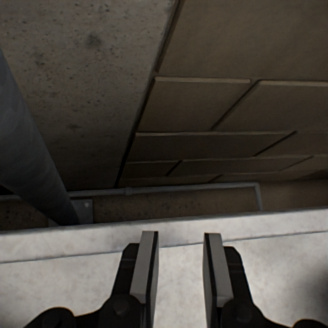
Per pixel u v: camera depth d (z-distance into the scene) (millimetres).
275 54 363
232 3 277
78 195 1048
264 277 248
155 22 289
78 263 222
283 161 920
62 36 296
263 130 625
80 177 875
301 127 628
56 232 141
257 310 90
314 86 452
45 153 308
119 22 285
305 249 262
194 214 1183
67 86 386
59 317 86
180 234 152
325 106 531
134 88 407
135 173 894
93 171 821
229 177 1096
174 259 237
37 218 1064
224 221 159
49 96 407
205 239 123
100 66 351
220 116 548
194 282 236
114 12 272
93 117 485
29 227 1051
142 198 1158
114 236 146
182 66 370
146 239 123
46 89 389
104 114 478
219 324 91
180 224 154
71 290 217
